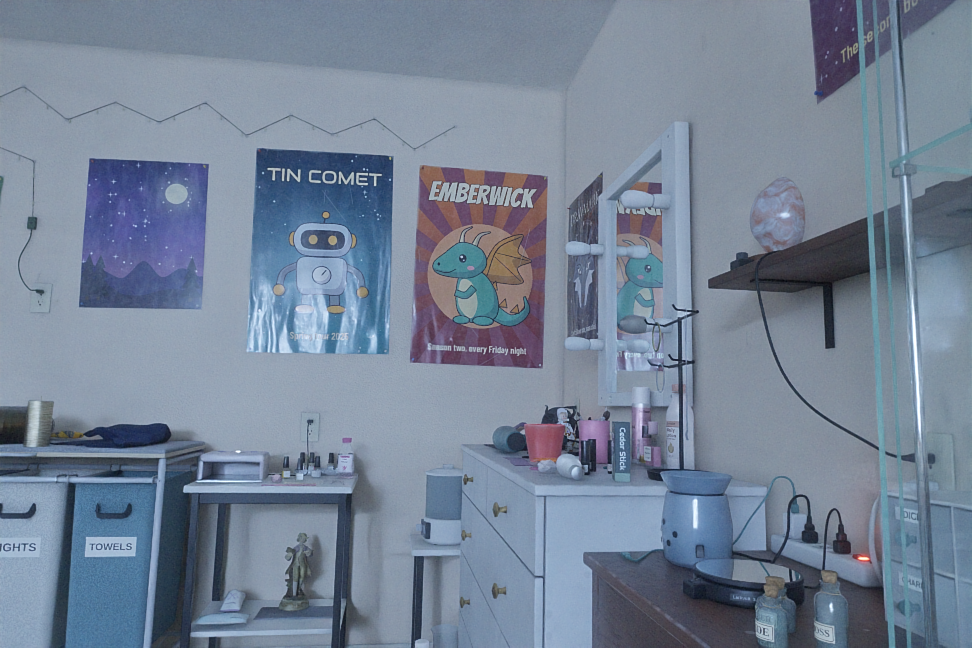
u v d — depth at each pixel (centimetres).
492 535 167.3
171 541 229.7
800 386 119.3
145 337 260.9
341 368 270.5
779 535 112.8
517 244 287.4
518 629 131.2
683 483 101.7
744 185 141.5
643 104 202.5
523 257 287.1
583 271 259.2
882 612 80.5
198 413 260.4
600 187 241.8
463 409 275.6
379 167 282.7
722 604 82.3
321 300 272.3
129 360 259.1
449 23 249.8
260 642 253.7
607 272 216.0
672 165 167.0
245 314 267.5
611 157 231.0
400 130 286.2
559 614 118.3
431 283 279.8
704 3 163.9
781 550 102.2
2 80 264.8
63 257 260.1
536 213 290.5
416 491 268.9
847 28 110.4
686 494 102.5
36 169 262.6
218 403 261.9
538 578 119.4
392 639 260.7
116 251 263.0
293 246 273.4
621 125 221.9
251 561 256.7
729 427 143.6
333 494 222.9
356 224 278.2
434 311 278.7
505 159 291.5
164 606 226.6
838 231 85.2
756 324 134.6
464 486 231.3
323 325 271.4
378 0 236.6
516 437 188.7
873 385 101.3
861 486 103.0
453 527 245.9
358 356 272.0
